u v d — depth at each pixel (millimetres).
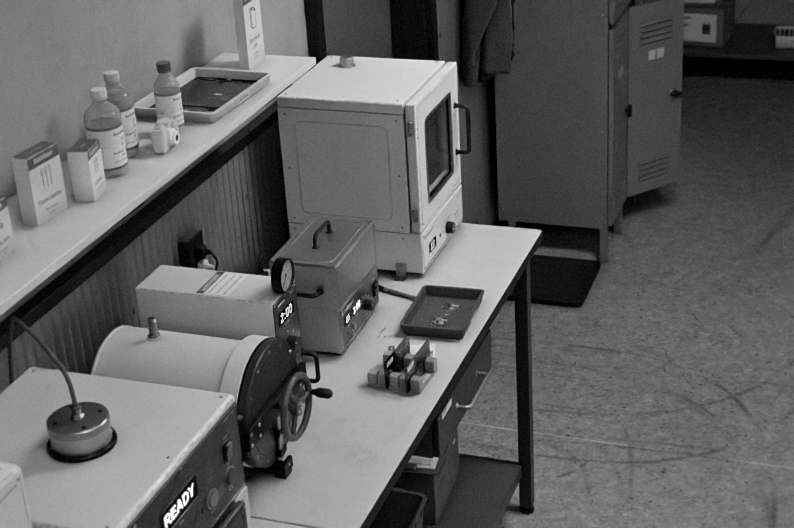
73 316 2937
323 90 3601
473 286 3604
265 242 3814
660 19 5702
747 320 5245
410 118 3480
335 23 4465
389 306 3532
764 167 6570
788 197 6242
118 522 2142
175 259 3340
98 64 2978
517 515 4235
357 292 3356
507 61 5226
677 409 4717
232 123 3028
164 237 3282
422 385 3144
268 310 2900
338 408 3104
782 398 4739
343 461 2913
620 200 5799
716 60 8044
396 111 3485
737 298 5408
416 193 3561
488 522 3925
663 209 6206
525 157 5680
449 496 4049
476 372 3436
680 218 6108
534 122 5604
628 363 5012
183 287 2982
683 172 6574
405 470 3853
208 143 2931
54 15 2808
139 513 2180
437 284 3627
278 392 2809
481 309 3487
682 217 6117
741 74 7795
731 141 6893
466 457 4246
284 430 2747
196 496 2360
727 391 4801
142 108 3070
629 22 5621
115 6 3020
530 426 4111
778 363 4949
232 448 2477
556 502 4283
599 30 5359
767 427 4585
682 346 5098
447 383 3175
